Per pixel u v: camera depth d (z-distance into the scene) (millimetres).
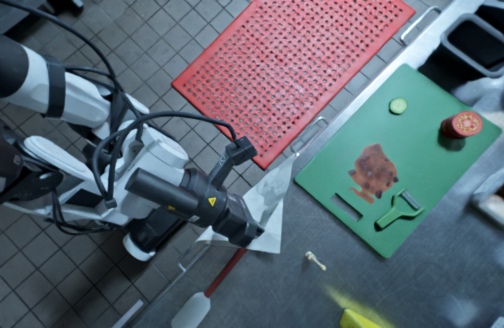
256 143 1619
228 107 1657
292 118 1631
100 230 886
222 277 622
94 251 1529
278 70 1680
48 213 706
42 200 745
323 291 625
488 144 664
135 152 423
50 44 1720
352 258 636
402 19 1723
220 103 1649
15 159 503
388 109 680
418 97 684
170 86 1679
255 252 638
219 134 1629
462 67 673
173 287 628
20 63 365
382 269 633
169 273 1503
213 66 1698
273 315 617
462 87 700
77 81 448
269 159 1591
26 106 410
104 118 505
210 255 638
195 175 381
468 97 696
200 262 636
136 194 310
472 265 635
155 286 1494
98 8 1758
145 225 1337
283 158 1604
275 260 635
